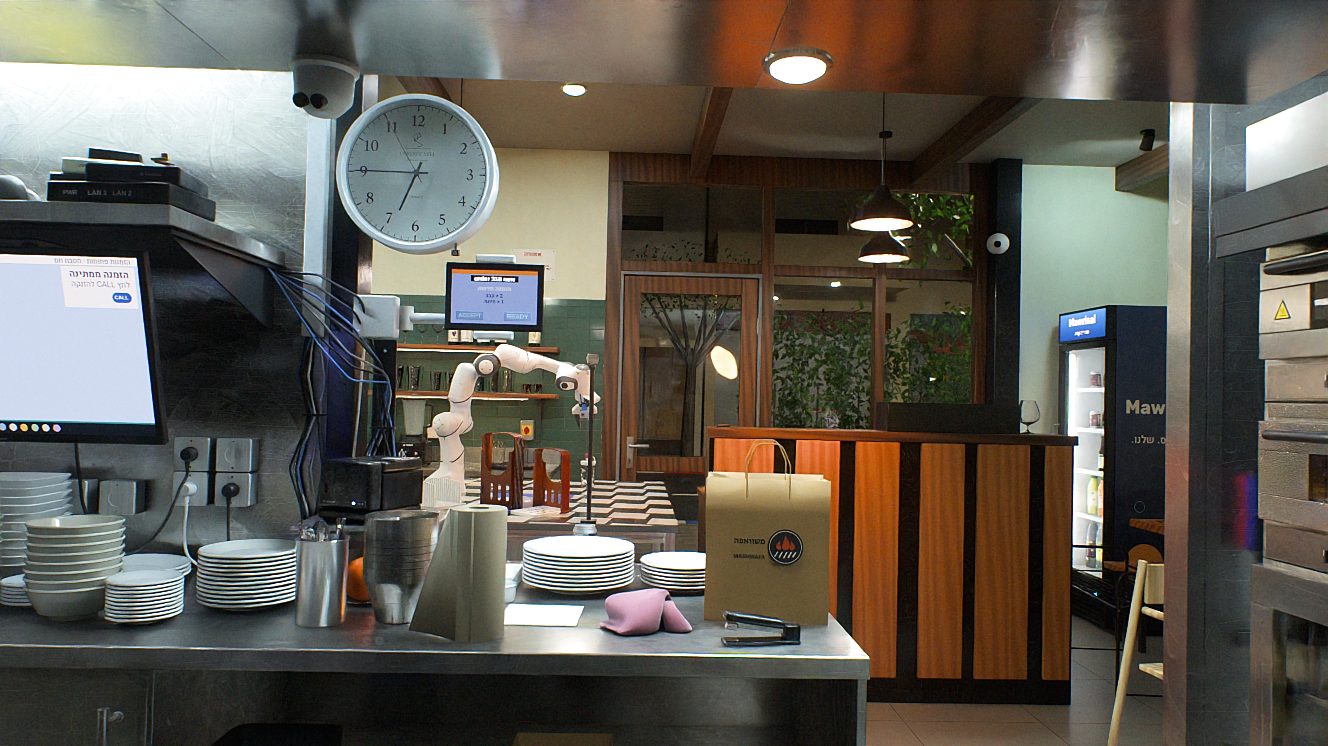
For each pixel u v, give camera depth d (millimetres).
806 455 3968
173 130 2279
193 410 2266
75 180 1889
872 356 5950
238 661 1571
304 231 2284
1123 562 5140
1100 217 5967
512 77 1891
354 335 2223
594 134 5506
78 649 1563
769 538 1839
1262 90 1863
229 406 2269
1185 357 2363
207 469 2214
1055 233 5956
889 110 4917
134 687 1584
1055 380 5935
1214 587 2335
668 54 1743
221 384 2270
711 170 5895
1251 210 1970
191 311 2271
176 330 2269
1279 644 1998
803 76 1761
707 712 2267
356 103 2283
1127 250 5968
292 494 2270
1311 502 1880
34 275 1735
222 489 2184
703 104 4784
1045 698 3999
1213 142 2360
